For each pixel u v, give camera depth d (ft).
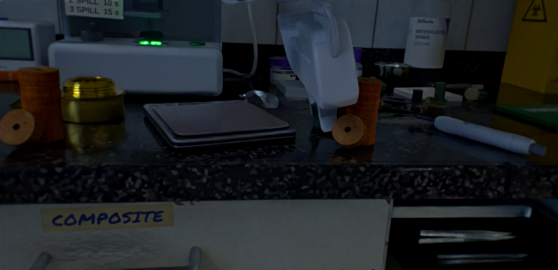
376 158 1.316
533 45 2.708
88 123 1.531
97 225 1.258
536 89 2.680
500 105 2.207
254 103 1.985
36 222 1.233
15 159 1.168
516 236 2.109
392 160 1.306
